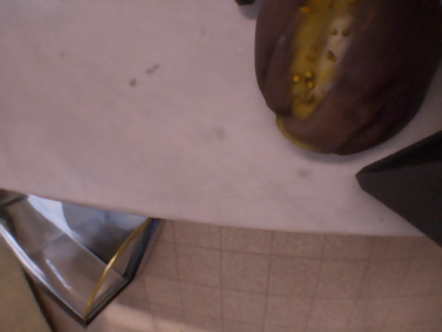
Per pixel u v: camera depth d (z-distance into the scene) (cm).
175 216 9.5
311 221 8.0
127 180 9.7
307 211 8.0
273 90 5.7
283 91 5.6
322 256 97.4
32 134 11.0
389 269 89.4
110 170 9.8
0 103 11.6
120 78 8.7
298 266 101.4
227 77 7.7
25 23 9.7
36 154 11.2
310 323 106.8
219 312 119.8
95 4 8.3
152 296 130.6
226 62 7.6
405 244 85.0
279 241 101.2
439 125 5.9
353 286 96.1
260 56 5.7
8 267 150.0
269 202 8.3
